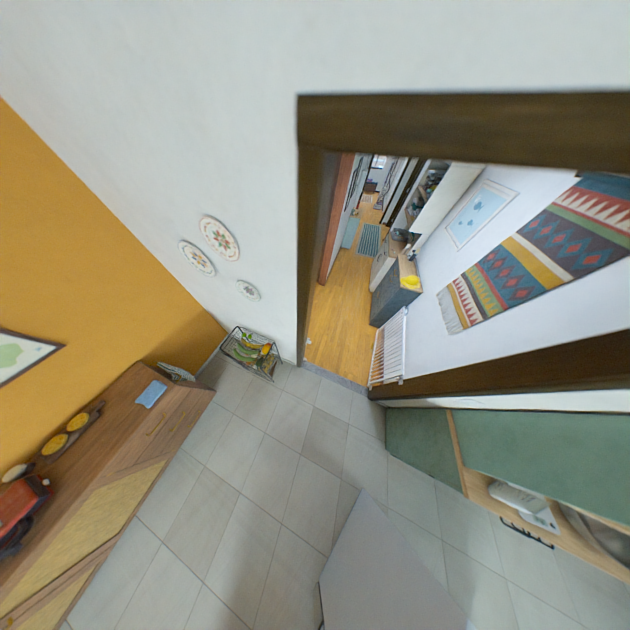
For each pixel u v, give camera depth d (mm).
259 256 597
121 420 909
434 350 1200
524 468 614
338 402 1719
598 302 538
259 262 627
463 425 881
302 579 1035
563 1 141
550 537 676
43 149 589
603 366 412
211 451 1428
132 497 1033
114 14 260
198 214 554
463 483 783
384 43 189
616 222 549
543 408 614
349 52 202
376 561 830
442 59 182
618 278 515
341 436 1528
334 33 196
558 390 491
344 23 189
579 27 146
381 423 1606
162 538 1121
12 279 613
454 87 192
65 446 819
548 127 181
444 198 1561
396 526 1187
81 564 845
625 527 499
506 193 1032
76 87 380
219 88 278
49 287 698
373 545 901
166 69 287
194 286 1191
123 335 1019
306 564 1071
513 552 1128
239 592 1000
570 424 547
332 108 235
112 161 523
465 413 892
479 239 1133
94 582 1006
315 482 1322
